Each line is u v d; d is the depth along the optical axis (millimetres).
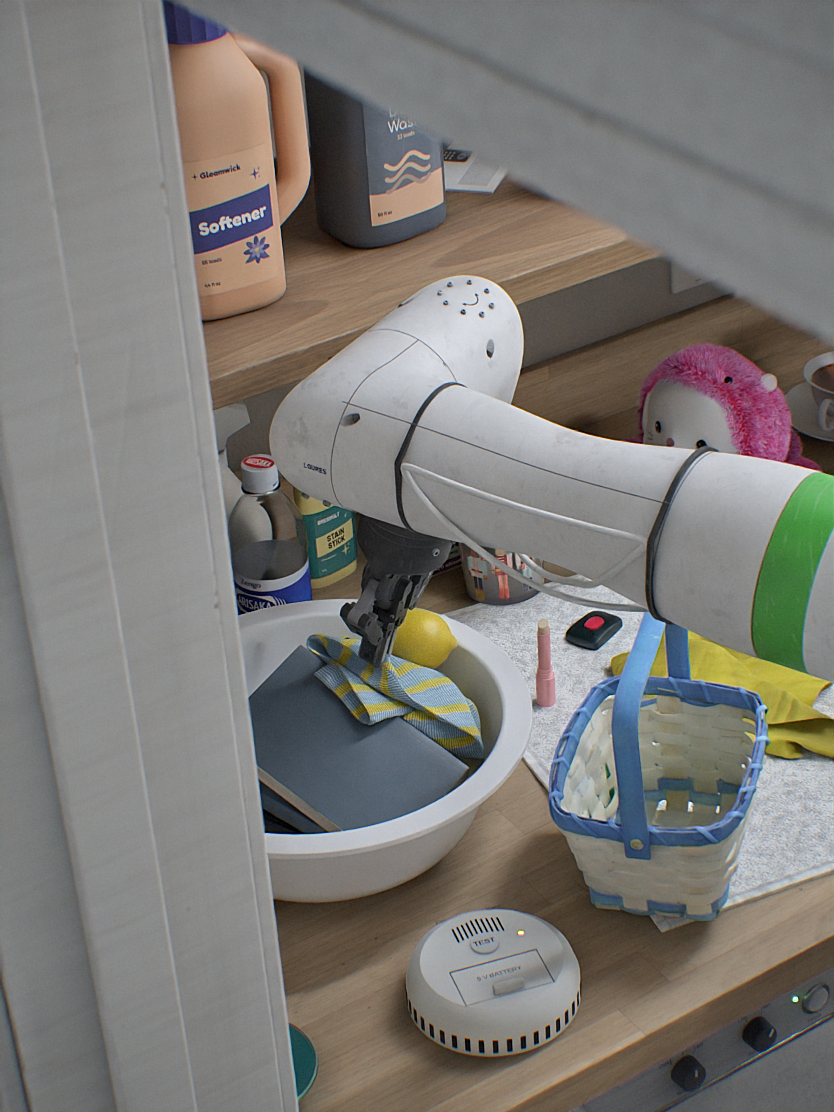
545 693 2002
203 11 452
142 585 901
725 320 2504
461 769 1817
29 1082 982
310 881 1760
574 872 1825
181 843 972
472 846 1860
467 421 1484
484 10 364
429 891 1815
